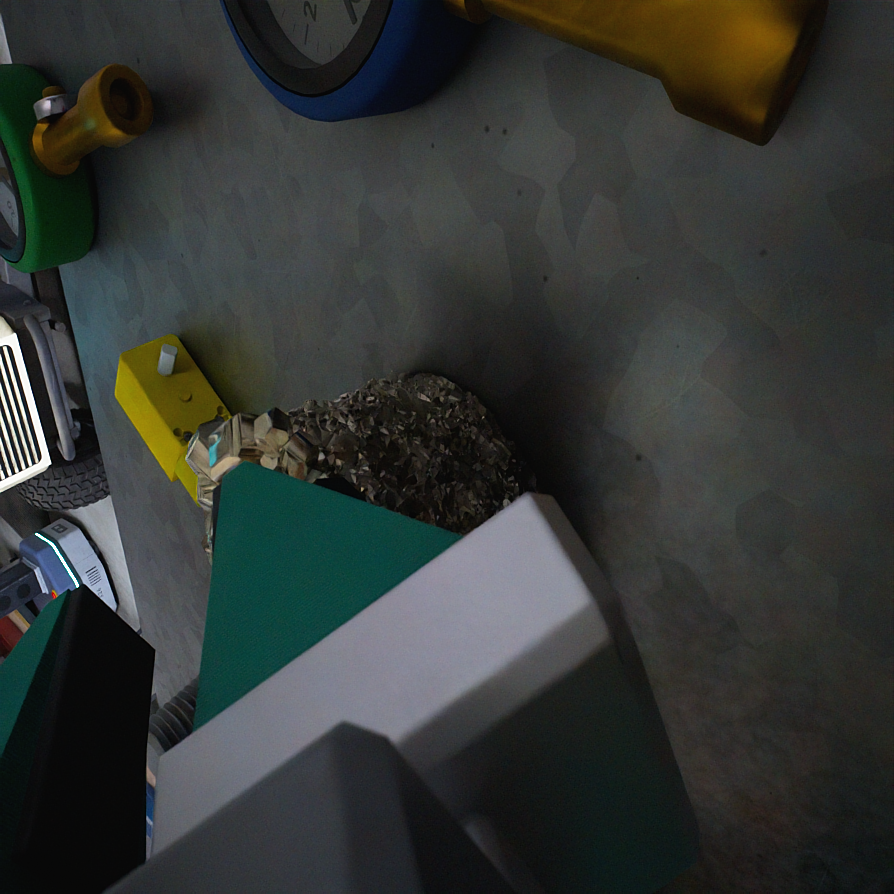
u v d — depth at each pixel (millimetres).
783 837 141
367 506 57
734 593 128
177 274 212
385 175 145
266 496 69
